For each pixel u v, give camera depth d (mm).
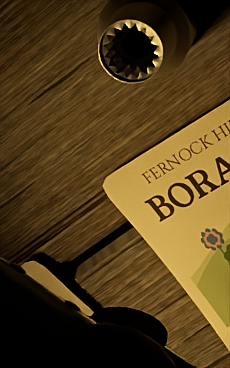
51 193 383
